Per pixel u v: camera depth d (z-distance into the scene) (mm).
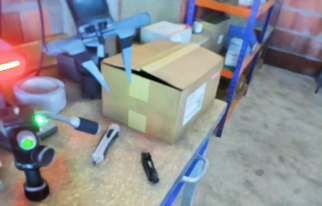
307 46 3684
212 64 686
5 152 526
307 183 2012
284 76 3769
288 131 2578
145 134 646
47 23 888
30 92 684
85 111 682
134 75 577
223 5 1764
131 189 503
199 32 1669
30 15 823
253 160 2130
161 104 587
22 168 398
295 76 3842
